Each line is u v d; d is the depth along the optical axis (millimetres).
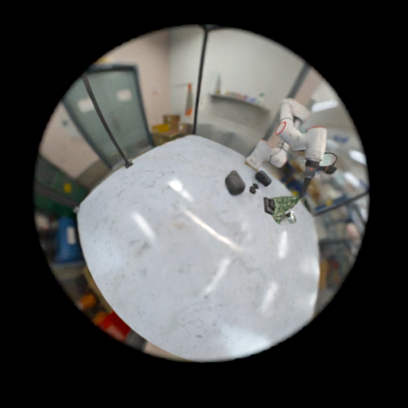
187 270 168
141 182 313
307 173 140
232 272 173
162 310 75
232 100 824
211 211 290
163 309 78
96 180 979
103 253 117
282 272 151
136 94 685
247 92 588
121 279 97
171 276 150
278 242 235
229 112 1038
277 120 436
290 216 235
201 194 326
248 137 1208
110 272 94
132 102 768
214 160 487
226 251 214
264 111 681
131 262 141
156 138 1841
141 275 128
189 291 129
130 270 126
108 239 152
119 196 252
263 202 355
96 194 221
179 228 239
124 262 133
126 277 107
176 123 1556
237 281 154
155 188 308
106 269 93
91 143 554
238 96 632
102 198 222
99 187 246
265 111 672
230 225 268
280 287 111
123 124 976
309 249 191
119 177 307
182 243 214
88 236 117
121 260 133
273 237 249
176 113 1601
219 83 648
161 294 108
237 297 118
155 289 114
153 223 231
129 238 182
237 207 315
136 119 1147
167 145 538
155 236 209
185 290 130
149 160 408
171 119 1517
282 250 211
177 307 91
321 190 714
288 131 165
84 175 663
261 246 227
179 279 148
